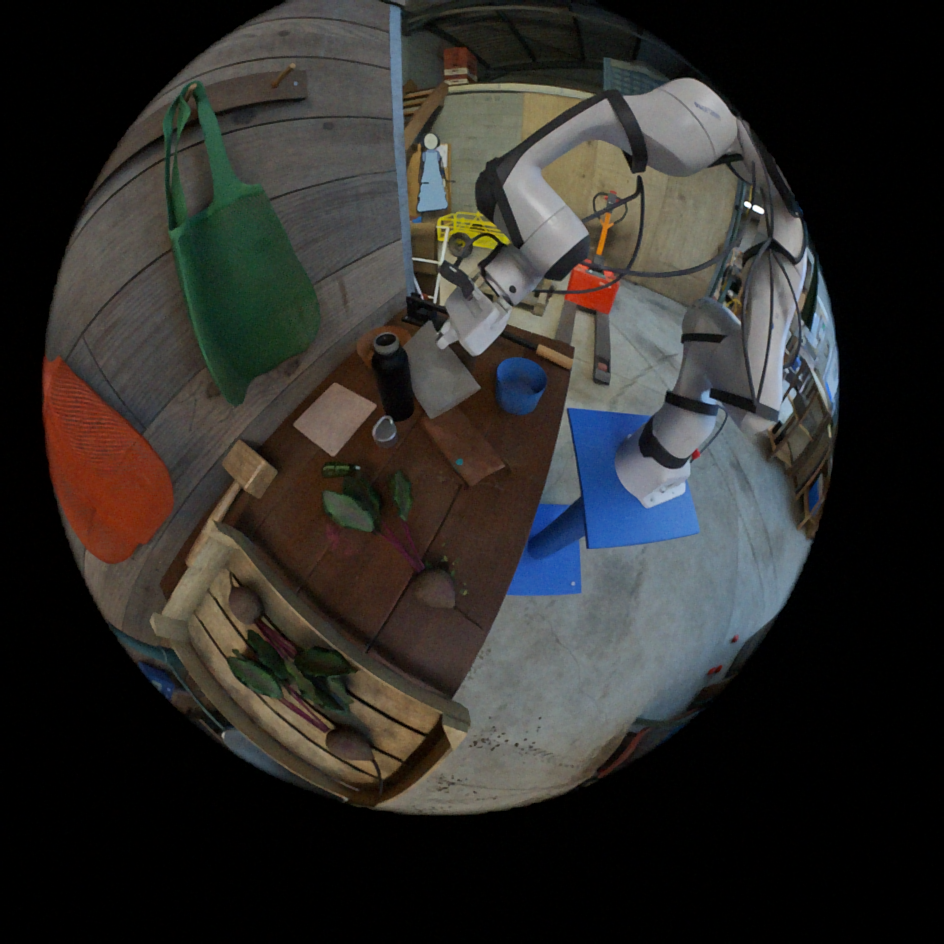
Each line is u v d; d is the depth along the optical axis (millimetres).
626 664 609
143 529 217
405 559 382
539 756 345
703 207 1881
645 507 422
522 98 2297
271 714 150
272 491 452
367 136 461
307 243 475
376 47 287
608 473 487
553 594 926
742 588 559
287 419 578
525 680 676
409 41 2039
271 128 267
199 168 199
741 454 1235
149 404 260
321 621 284
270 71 171
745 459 1194
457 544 399
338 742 125
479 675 715
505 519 425
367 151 488
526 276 369
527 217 267
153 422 272
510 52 3091
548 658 733
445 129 3142
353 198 527
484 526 418
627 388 1789
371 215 605
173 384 302
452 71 2326
